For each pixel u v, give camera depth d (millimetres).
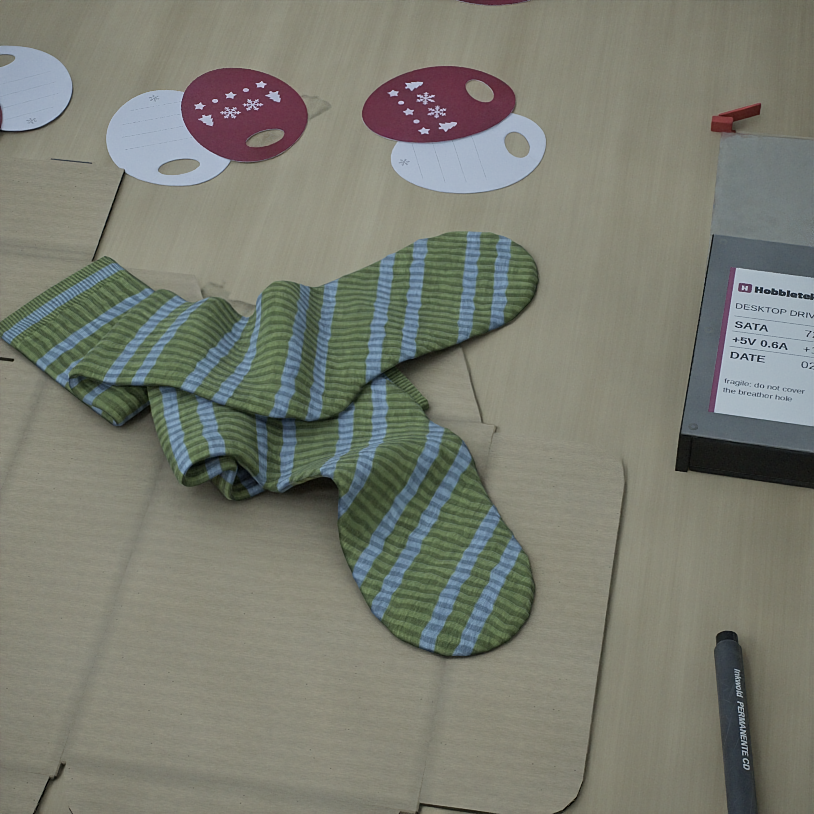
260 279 1089
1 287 1084
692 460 982
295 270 1093
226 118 1182
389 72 1212
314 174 1148
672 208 1123
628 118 1178
